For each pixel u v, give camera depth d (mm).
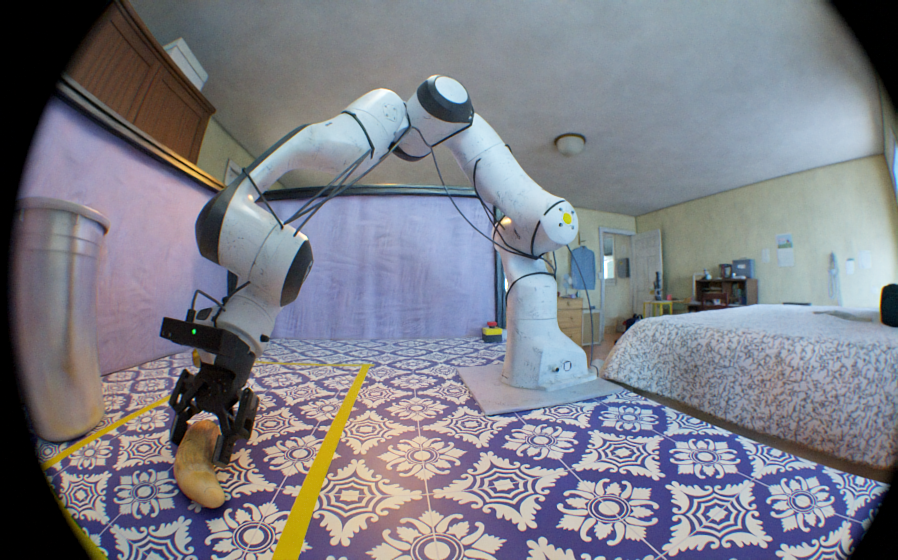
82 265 129
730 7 487
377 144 413
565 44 1271
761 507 116
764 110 1163
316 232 1167
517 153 2941
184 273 714
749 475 170
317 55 1244
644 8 812
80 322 124
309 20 930
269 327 346
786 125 1152
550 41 1265
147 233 492
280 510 185
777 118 1149
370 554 159
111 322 337
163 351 577
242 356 288
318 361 793
